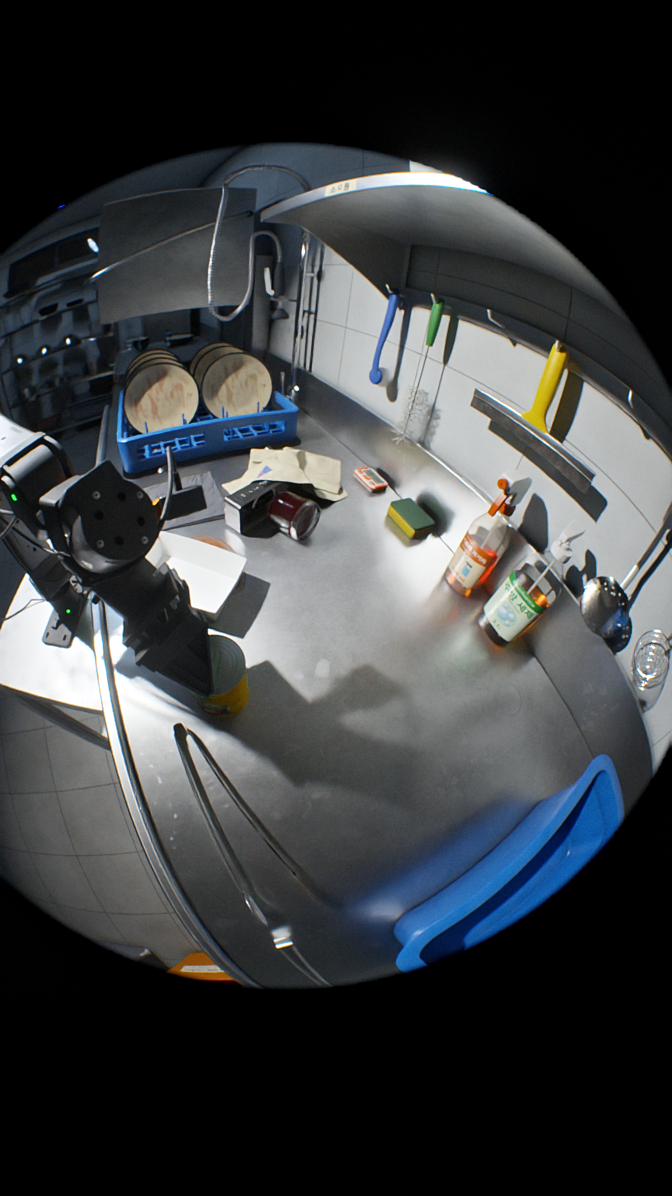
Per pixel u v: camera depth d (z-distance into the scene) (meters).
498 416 0.404
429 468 0.631
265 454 0.825
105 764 0.974
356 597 0.544
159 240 0.645
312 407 1.000
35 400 2.438
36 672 0.467
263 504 0.625
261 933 0.189
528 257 0.172
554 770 0.319
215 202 0.573
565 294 0.192
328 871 0.262
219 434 0.786
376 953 0.149
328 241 0.375
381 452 0.763
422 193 0.123
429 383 0.561
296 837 0.294
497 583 0.538
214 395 0.864
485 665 0.462
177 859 0.258
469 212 0.126
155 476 0.748
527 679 0.440
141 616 0.275
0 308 1.286
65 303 1.842
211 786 0.332
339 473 0.793
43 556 0.438
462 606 0.543
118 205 0.411
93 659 0.507
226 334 1.403
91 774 0.931
